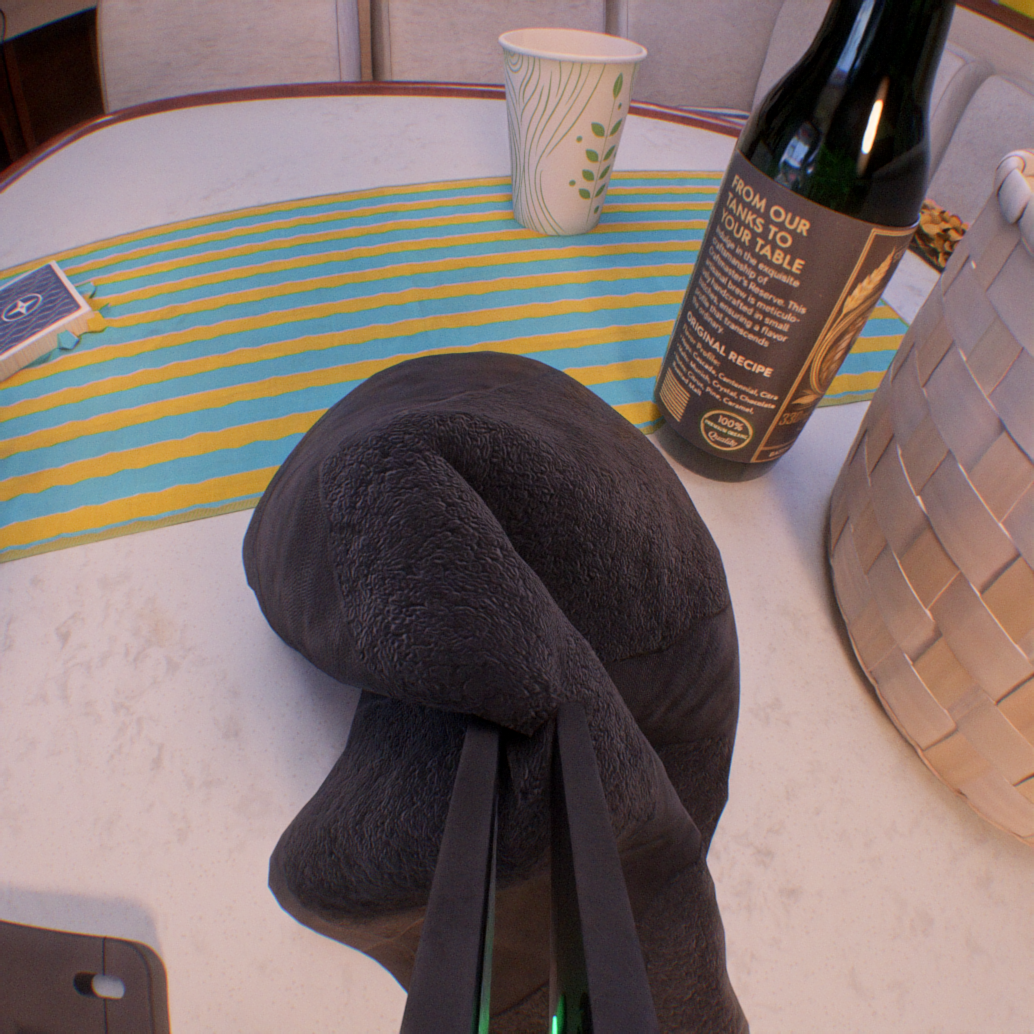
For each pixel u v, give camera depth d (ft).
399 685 0.294
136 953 0.400
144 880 0.468
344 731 0.581
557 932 0.230
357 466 0.331
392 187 1.307
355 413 0.452
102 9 2.595
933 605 0.499
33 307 0.933
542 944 0.436
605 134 1.026
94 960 0.388
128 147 1.556
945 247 1.251
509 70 0.966
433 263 1.099
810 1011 0.431
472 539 0.311
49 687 0.571
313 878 0.376
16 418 0.813
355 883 0.355
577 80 0.923
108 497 0.732
